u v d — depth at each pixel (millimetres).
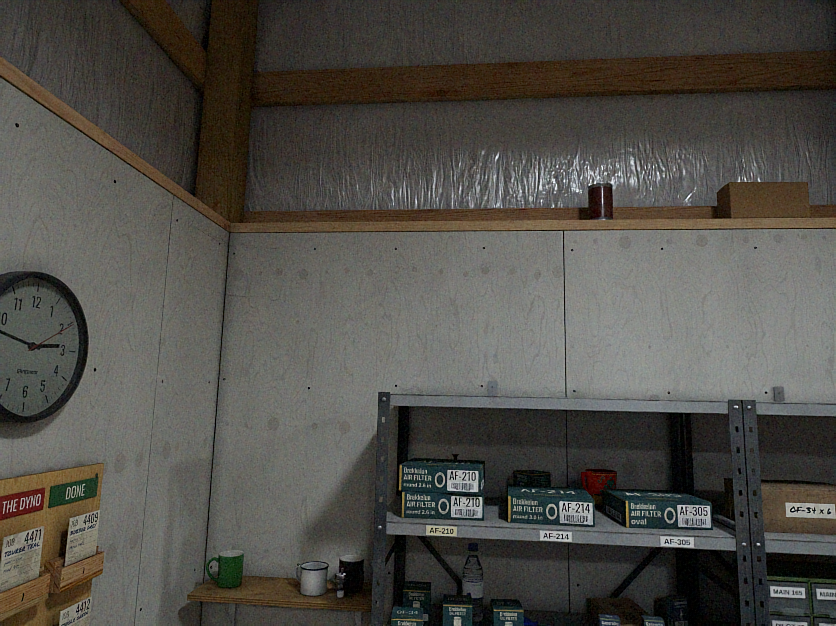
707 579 1792
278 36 2429
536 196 2231
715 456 1844
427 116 2328
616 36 2290
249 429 2012
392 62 2379
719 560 1787
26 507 1155
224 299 2139
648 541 1402
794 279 1902
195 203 1865
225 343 2069
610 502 1590
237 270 2107
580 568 1834
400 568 1874
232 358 2058
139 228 1566
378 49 2382
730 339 1894
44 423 1226
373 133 2335
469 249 2030
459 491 1512
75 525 1253
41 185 1213
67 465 1296
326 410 1994
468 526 1450
